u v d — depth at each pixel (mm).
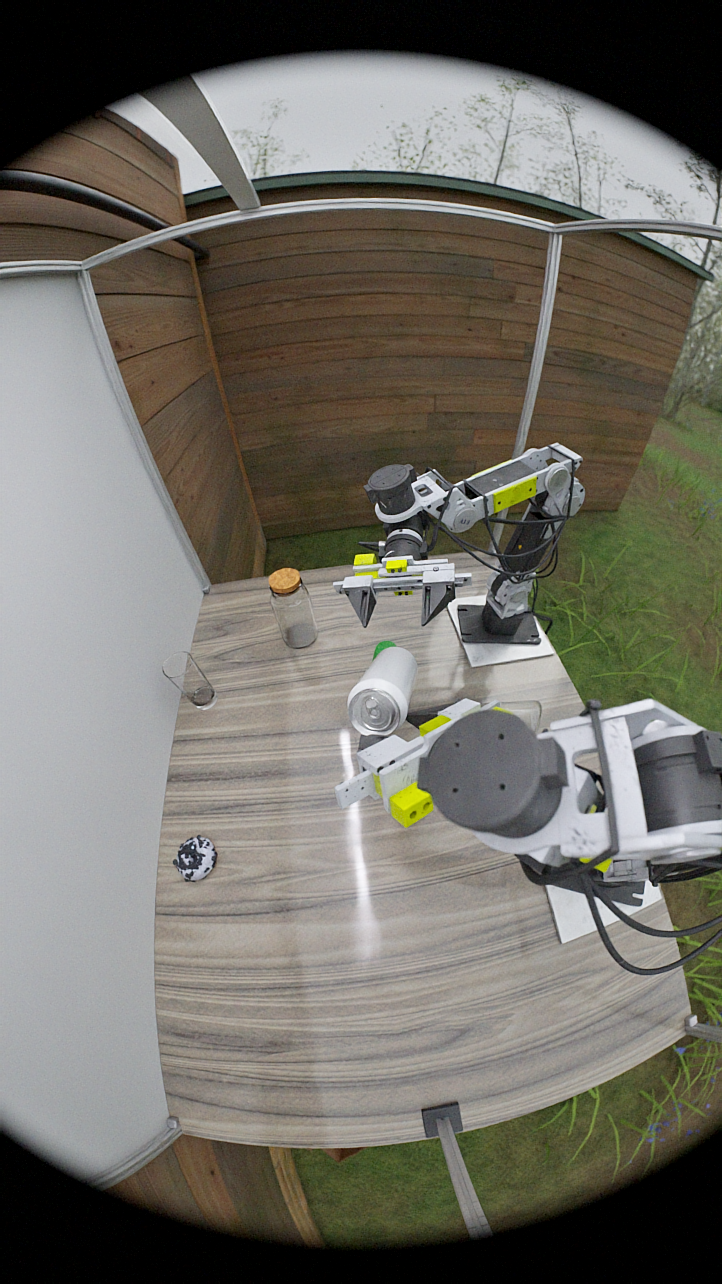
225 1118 262
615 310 1461
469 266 1332
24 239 216
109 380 514
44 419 361
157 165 487
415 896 510
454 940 461
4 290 199
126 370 710
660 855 135
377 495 453
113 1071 227
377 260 1297
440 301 1505
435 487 478
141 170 421
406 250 1256
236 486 1891
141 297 719
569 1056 306
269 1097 299
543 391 1979
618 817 135
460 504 492
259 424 1986
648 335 1563
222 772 661
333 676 796
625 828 130
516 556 524
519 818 135
